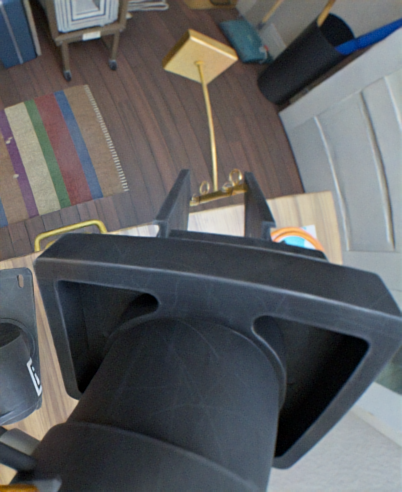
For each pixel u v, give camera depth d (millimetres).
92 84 949
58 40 703
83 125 1009
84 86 959
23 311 323
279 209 215
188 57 81
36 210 1157
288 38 423
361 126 304
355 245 525
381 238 381
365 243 467
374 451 124
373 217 394
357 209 462
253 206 68
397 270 334
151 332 61
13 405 206
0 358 202
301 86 472
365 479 111
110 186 1047
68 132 1035
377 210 368
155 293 60
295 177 749
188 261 54
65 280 85
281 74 504
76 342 100
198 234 68
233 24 563
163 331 58
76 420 56
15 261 322
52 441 52
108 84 929
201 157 900
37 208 1155
